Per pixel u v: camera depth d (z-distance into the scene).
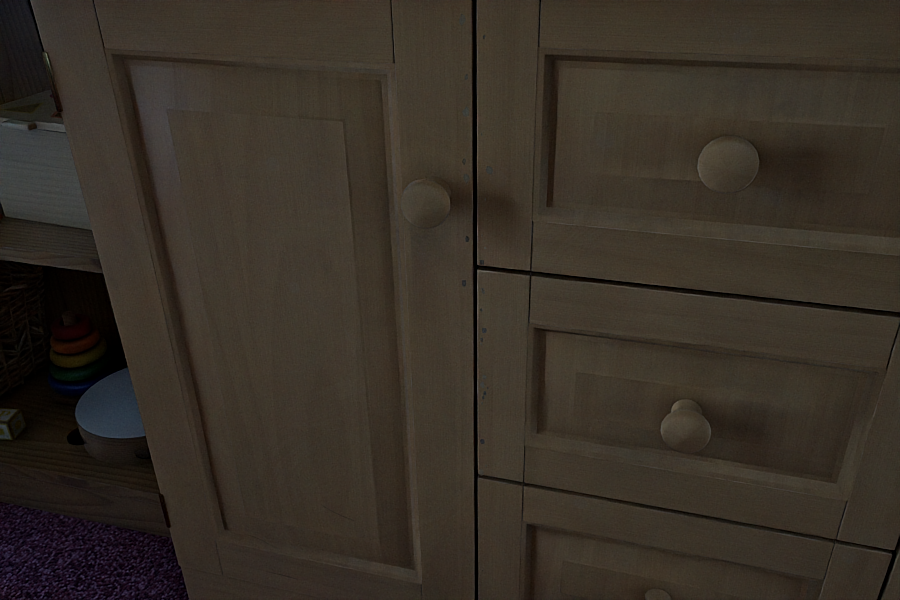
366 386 0.746
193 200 0.699
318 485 0.829
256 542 0.905
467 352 0.694
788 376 0.627
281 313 0.732
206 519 0.905
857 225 0.559
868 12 0.490
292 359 0.755
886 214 0.548
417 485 0.787
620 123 0.564
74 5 0.638
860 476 0.645
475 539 0.806
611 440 0.705
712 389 0.646
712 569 0.742
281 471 0.834
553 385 0.693
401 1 0.564
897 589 0.687
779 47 0.512
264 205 0.681
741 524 0.703
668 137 0.559
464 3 0.553
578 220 0.608
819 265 0.572
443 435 0.747
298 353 0.750
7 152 0.946
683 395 0.656
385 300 0.699
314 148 0.641
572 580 0.792
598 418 0.690
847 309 0.586
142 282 0.760
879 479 0.641
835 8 0.493
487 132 0.593
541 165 0.597
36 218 0.982
